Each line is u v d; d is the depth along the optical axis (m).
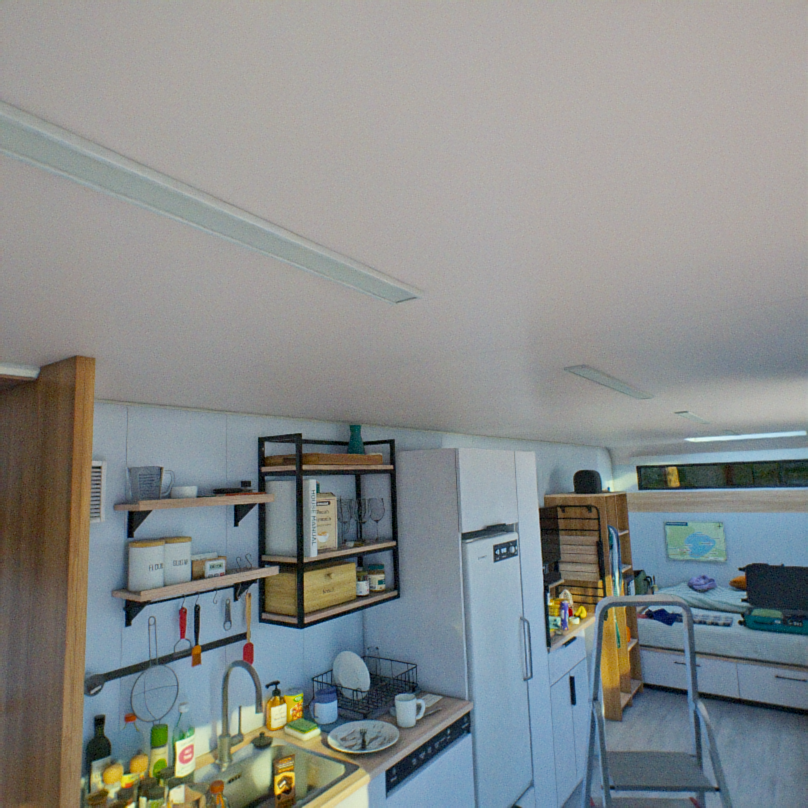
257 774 2.002
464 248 0.743
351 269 0.773
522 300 0.972
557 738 3.123
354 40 0.387
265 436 2.352
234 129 0.479
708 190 0.612
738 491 5.830
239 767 1.948
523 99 0.454
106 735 1.769
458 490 2.550
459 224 0.673
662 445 6.169
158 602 1.881
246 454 2.321
